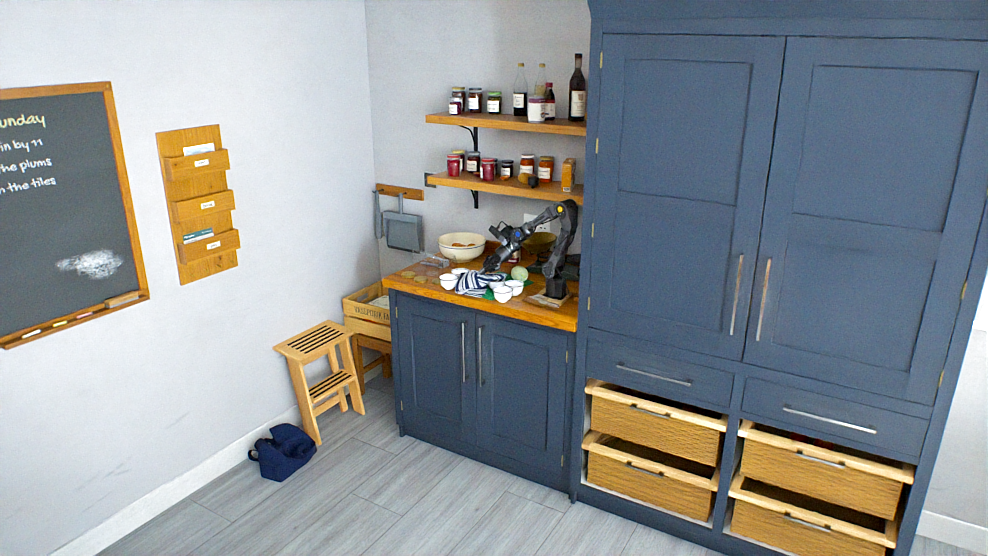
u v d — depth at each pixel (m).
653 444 2.710
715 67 2.150
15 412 2.351
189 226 2.822
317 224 3.494
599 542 2.789
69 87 2.301
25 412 2.381
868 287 2.106
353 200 3.700
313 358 3.535
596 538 2.811
